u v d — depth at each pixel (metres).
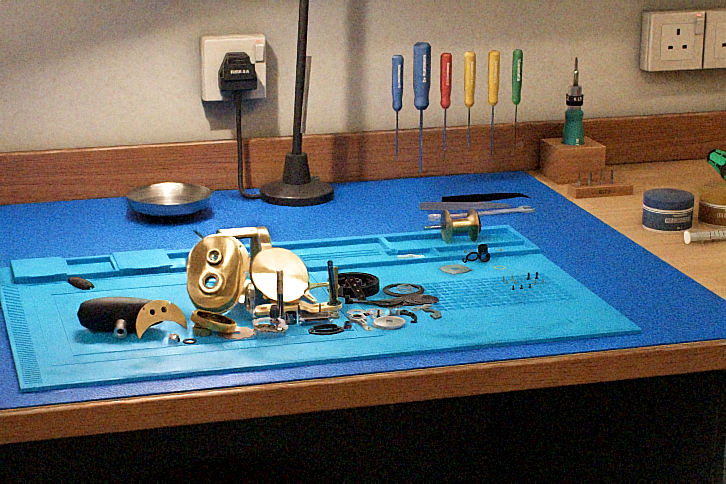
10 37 2.146
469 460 2.474
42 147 2.196
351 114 2.302
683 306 1.783
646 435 1.935
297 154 2.199
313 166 2.285
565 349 1.652
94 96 2.197
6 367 1.598
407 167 2.324
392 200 2.207
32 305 1.767
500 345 1.659
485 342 1.659
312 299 1.778
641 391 1.939
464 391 1.612
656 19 2.352
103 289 1.821
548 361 1.629
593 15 2.361
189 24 2.205
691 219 2.074
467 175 2.341
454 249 1.969
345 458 2.416
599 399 2.062
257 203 2.190
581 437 2.128
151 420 1.530
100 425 1.518
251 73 2.184
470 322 1.718
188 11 2.200
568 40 2.361
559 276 1.872
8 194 2.180
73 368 1.585
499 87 2.352
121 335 1.664
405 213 2.144
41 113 2.184
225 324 1.666
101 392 1.536
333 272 1.745
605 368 1.648
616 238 2.035
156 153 2.219
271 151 2.263
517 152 2.364
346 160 2.296
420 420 2.433
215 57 2.192
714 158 2.255
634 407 1.962
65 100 2.188
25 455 2.279
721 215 2.082
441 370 1.601
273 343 1.654
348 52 2.276
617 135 2.400
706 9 2.385
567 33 2.358
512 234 2.027
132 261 1.894
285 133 2.283
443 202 2.160
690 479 1.831
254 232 1.783
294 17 2.242
